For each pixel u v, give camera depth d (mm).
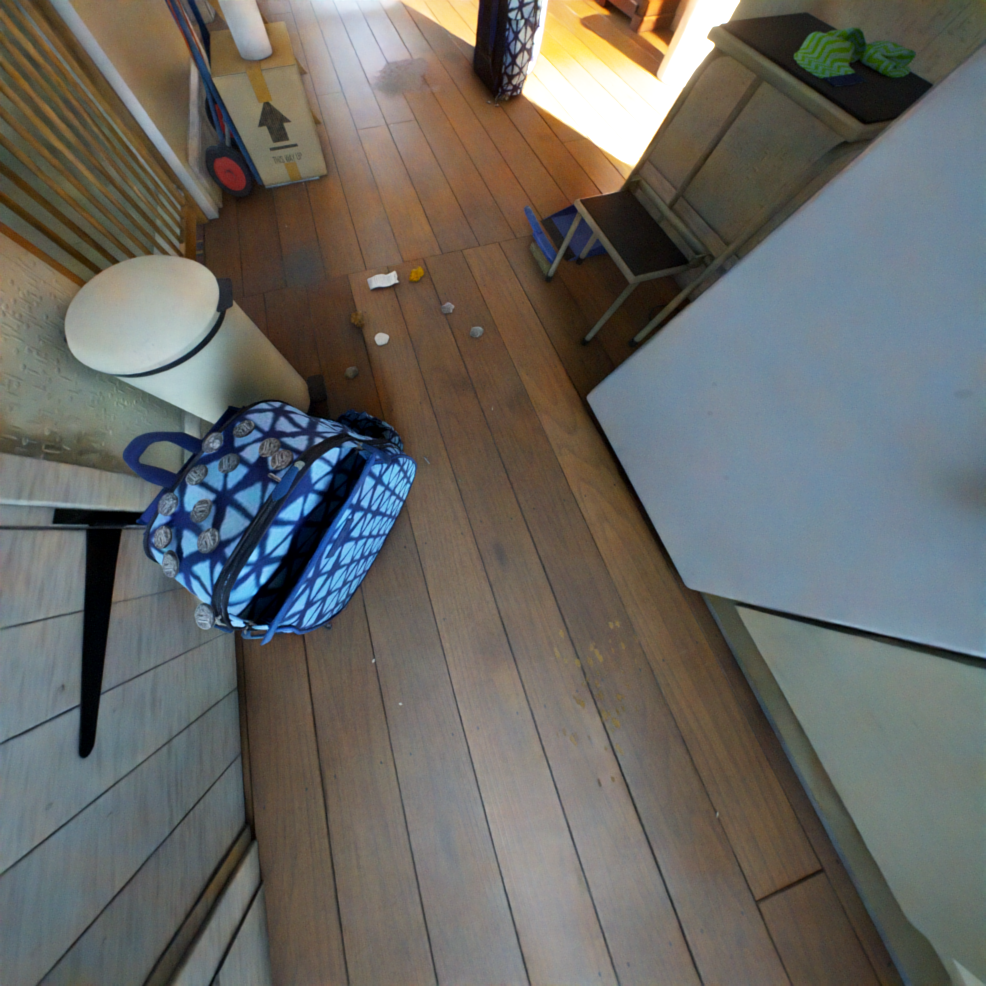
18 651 287
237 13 742
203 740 449
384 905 451
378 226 988
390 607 595
